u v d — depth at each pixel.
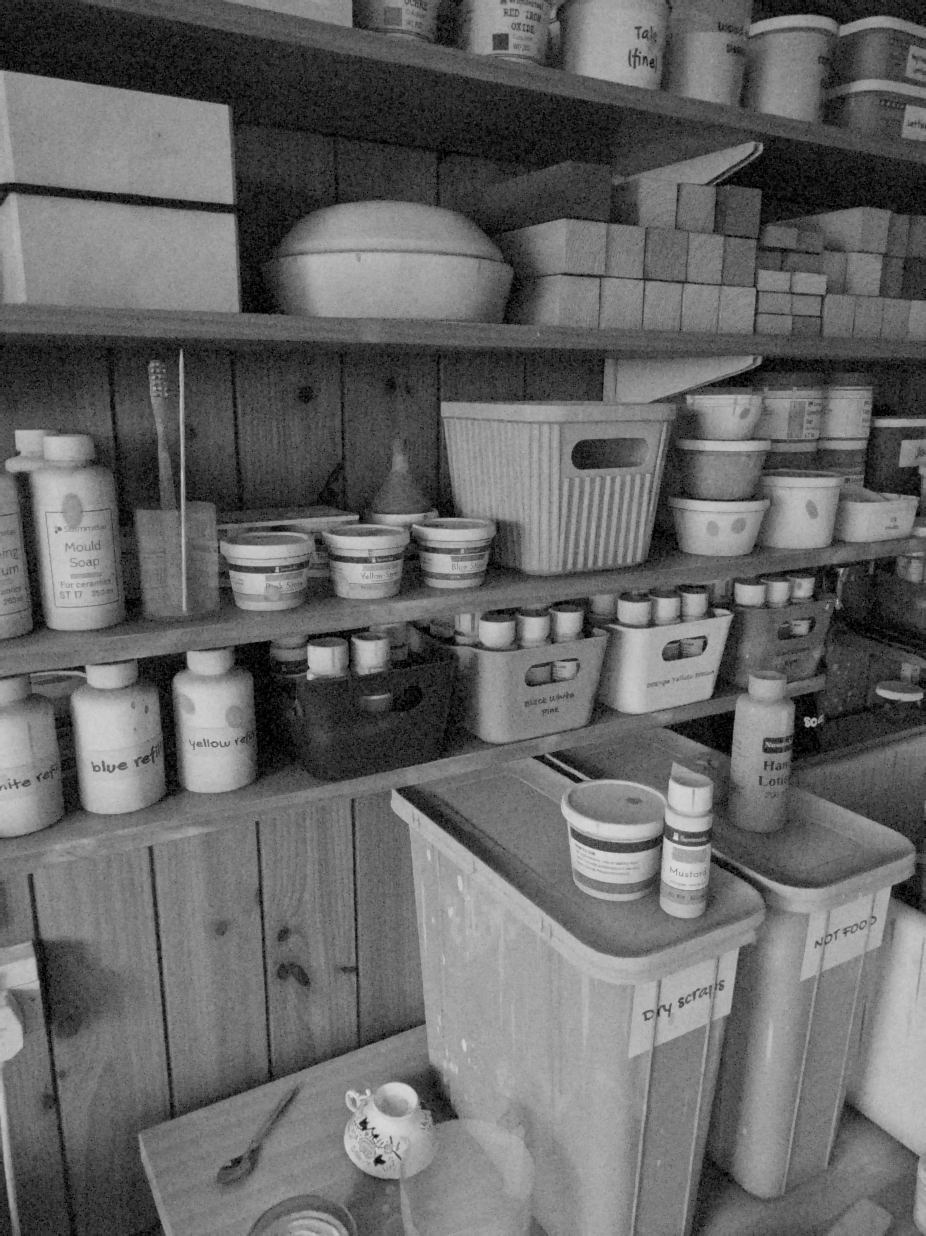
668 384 1.048
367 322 0.704
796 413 1.156
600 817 0.770
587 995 0.742
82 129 0.618
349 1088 1.061
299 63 0.695
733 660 1.048
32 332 0.593
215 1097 1.072
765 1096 0.879
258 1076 1.095
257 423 0.931
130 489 0.883
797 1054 0.863
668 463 1.127
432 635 0.957
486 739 0.883
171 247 0.661
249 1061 1.085
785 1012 0.846
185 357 0.883
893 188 1.127
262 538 0.780
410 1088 0.985
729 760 1.012
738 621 1.028
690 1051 0.776
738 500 1.010
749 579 1.089
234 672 0.779
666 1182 0.809
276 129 0.881
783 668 1.056
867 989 0.900
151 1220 1.063
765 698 0.883
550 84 0.760
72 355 0.834
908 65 0.986
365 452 0.996
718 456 0.980
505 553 0.929
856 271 0.984
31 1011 0.907
